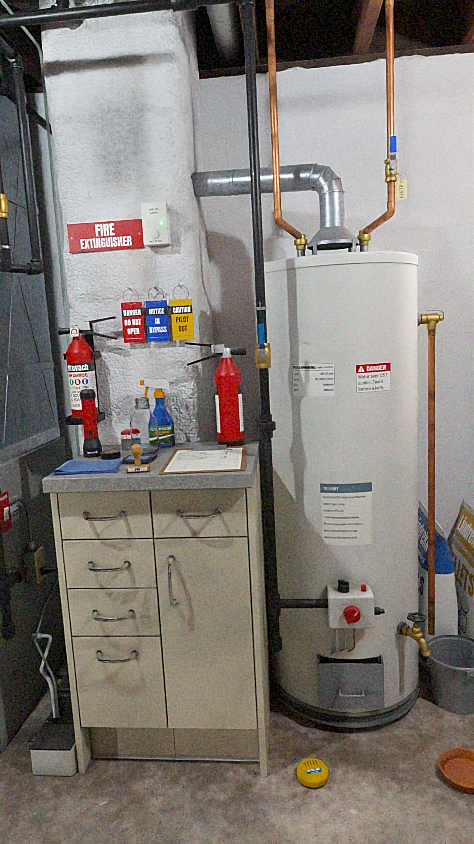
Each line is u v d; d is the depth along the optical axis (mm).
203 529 1535
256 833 1454
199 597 1566
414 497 1782
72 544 1577
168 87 1765
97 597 1594
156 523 1545
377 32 2196
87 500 1553
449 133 2119
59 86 1792
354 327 1593
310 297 1605
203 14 2146
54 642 2201
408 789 1566
